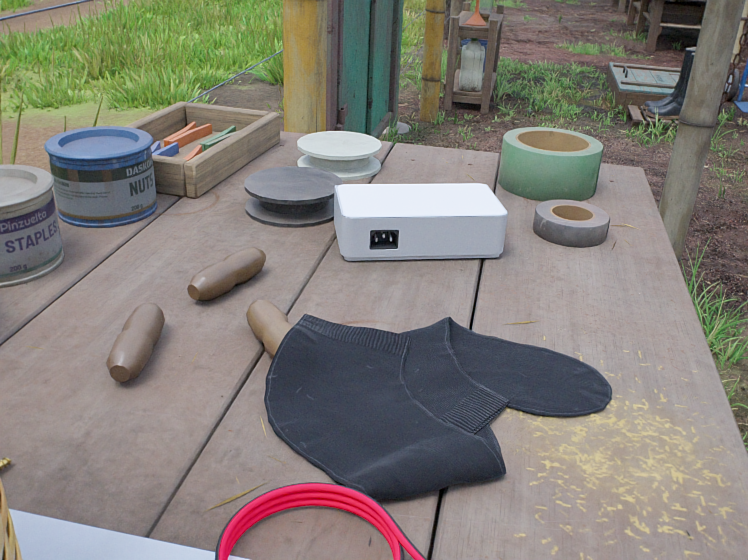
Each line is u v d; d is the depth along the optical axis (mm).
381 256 583
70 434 388
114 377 420
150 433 392
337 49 2424
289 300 526
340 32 2440
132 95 4207
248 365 453
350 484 352
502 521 346
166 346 467
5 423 393
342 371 435
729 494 367
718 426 416
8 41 5653
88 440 384
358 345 453
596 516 351
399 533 315
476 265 589
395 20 3474
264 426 401
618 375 458
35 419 398
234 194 706
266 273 562
